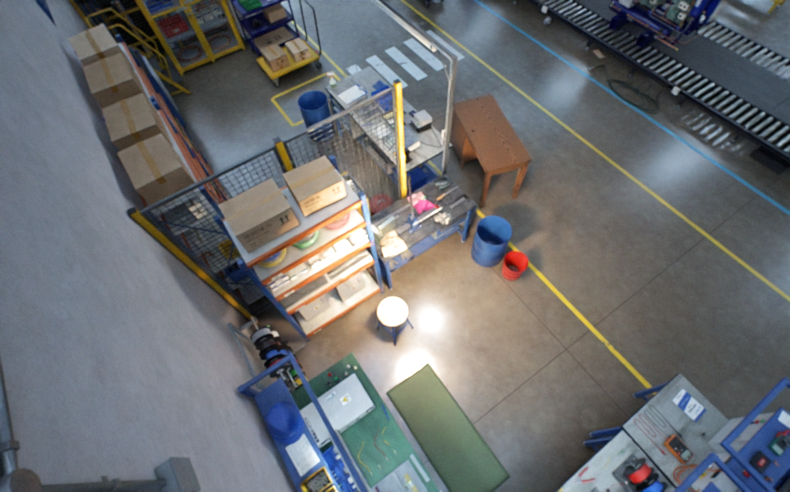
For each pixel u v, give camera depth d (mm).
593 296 4498
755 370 4039
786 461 2401
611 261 4708
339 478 2986
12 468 822
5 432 855
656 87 6164
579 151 5575
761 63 6351
